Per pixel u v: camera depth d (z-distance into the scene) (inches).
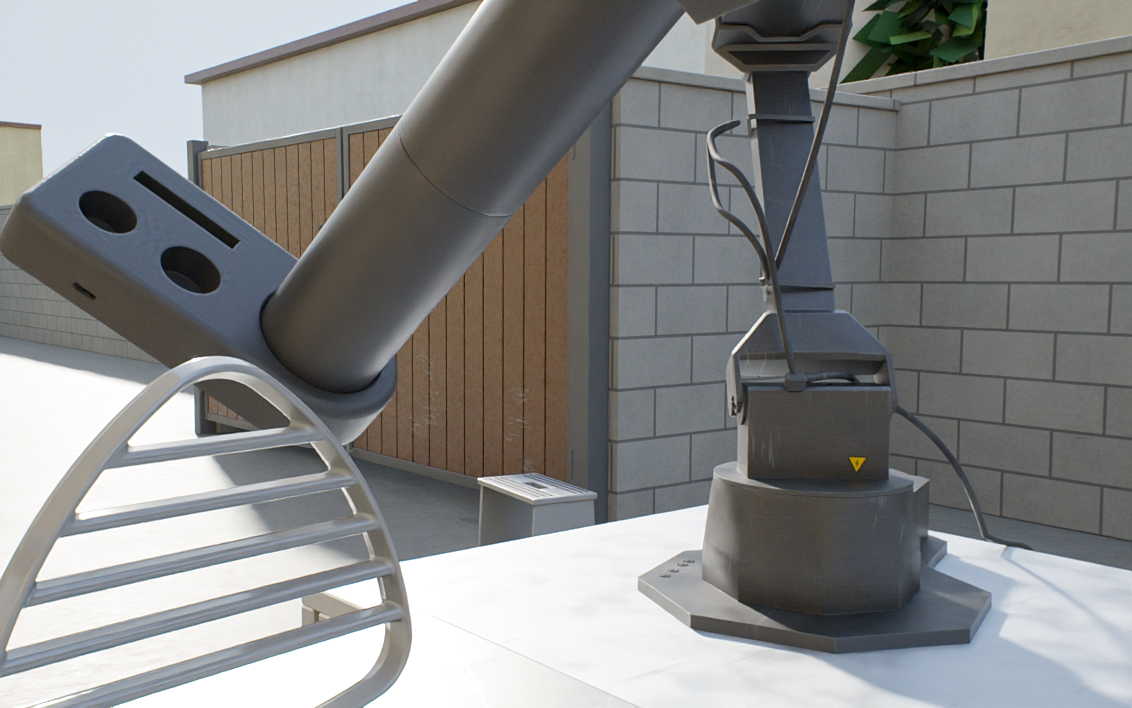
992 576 32.33
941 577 30.78
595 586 30.80
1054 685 24.11
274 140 255.65
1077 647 26.52
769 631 26.35
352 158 229.83
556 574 31.98
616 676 24.09
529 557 33.84
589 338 174.25
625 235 174.58
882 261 213.31
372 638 22.17
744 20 32.89
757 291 193.44
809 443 28.94
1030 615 28.82
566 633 26.86
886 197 212.60
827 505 27.30
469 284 200.26
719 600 28.37
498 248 193.08
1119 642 26.96
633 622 27.72
